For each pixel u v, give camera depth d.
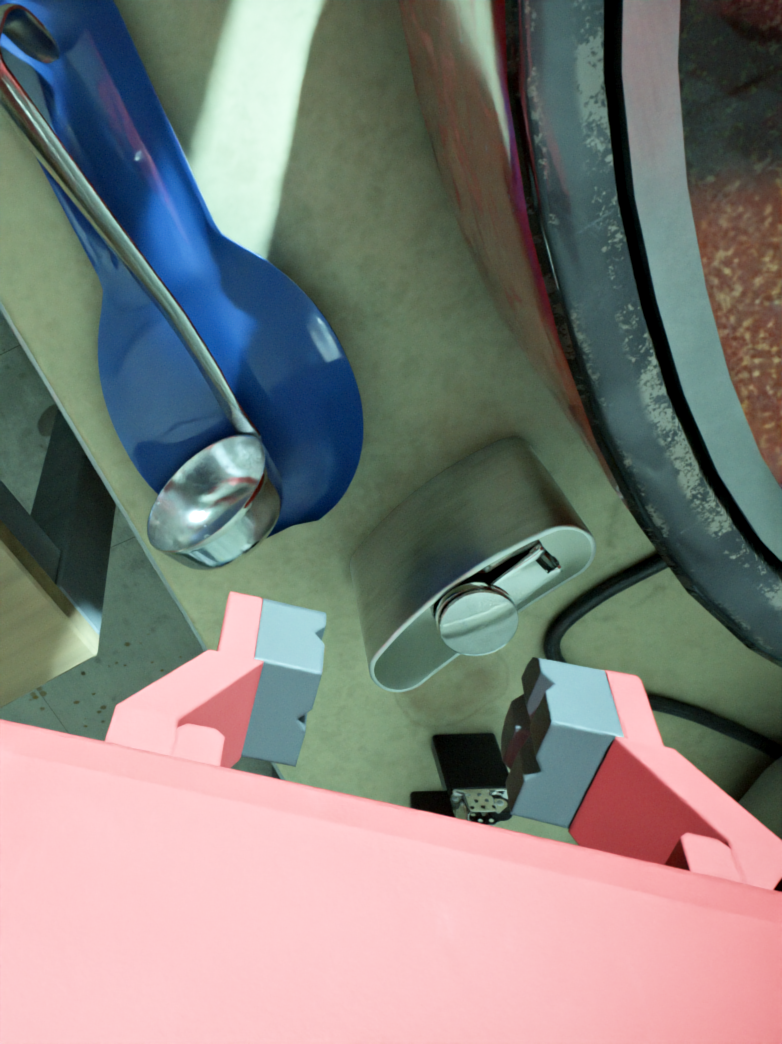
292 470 0.446
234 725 0.150
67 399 0.443
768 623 0.279
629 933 0.107
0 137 0.391
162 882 0.103
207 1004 0.094
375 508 0.468
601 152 0.217
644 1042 0.097
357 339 0.428
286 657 0.149
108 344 0.420
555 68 0.209
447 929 0.104
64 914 0.099
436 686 0.518
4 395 1.411
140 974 0.095
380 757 0.542
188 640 1.614
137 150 0.383
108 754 0.116
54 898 0.100
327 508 0.443
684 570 0.271
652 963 0.104
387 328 0.426
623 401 0.245
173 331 0.421
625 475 0.257
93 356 0.433
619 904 0.109
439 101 0.299
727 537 0.265
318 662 0.150
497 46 0.220
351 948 0.100
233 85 0.381
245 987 0.095
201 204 0.385
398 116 0.386
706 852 0.129
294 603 0.494
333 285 0.417
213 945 0.098
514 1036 0.096
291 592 0.491
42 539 0.515
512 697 0.521
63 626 0.494
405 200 0.401
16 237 0.409
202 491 0.450
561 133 0.215
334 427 0.429
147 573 1.553
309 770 0.547
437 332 0.427
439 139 0.324
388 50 0.376
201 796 0.112
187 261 0.401
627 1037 0.098
